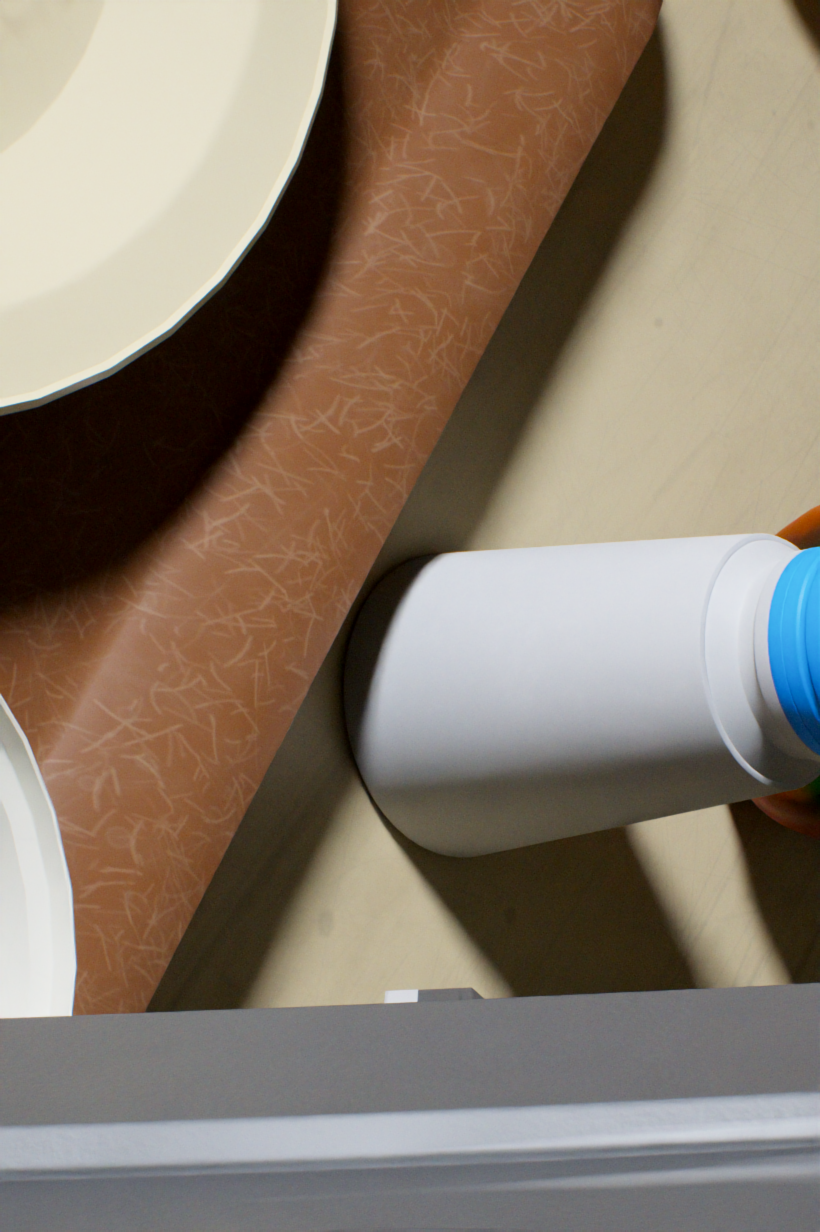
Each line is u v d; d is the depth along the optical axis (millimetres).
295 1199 130
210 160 412
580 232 524
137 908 390
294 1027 153
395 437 443
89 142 404
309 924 448
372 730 454
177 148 410
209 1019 155
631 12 509
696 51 563
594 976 509
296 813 448
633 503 531
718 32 571
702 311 556
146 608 416
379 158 472
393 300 455
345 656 461
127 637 413
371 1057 147
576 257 523
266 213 417
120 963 386
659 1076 141
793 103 593
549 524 509
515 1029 151
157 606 416
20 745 260
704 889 540
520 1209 128
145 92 412
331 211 462
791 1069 141
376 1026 153
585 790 436
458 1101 138
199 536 424
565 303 518
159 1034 153
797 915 566
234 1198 131
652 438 538
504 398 501
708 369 556
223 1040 151
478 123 481
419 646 448
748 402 567
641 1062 144
